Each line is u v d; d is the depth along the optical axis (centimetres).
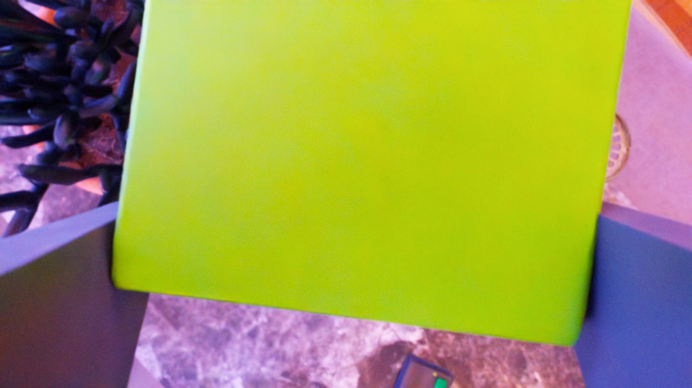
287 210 8.0
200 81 7.9
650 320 7.0
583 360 8.9
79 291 7.1
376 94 8.1
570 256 8.3
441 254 8.2
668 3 69.5
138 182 7.9
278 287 8.0
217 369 39.3
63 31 28.5
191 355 39.3
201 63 7.9
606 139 8.3
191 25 7.9
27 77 19.5
